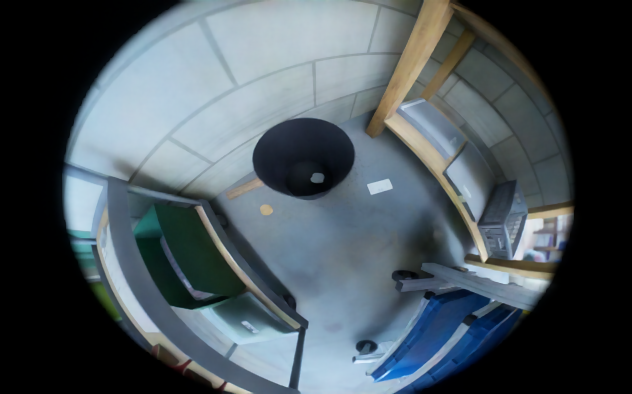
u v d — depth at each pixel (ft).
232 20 0.249
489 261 1.138
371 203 2.076
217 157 1.403
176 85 0.460
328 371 0.993
